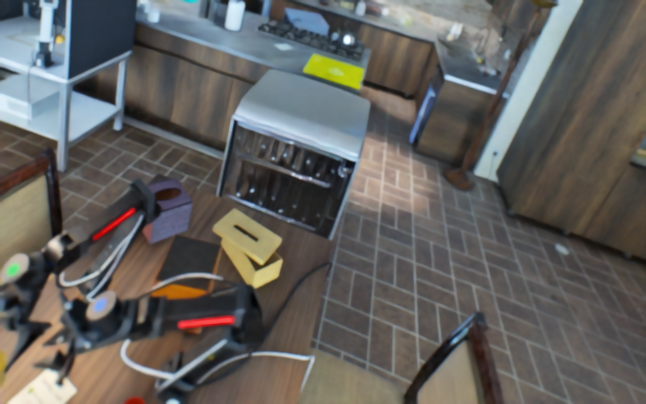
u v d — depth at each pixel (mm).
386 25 5189
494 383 1164
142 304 925
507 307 2594
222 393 1118
